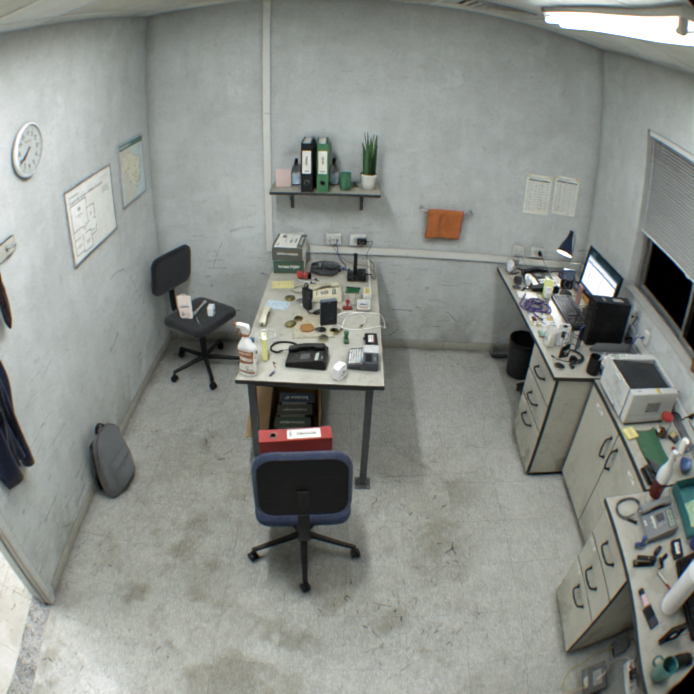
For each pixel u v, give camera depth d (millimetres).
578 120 3123
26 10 1100
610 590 1628
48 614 1982
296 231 3732
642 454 2042
